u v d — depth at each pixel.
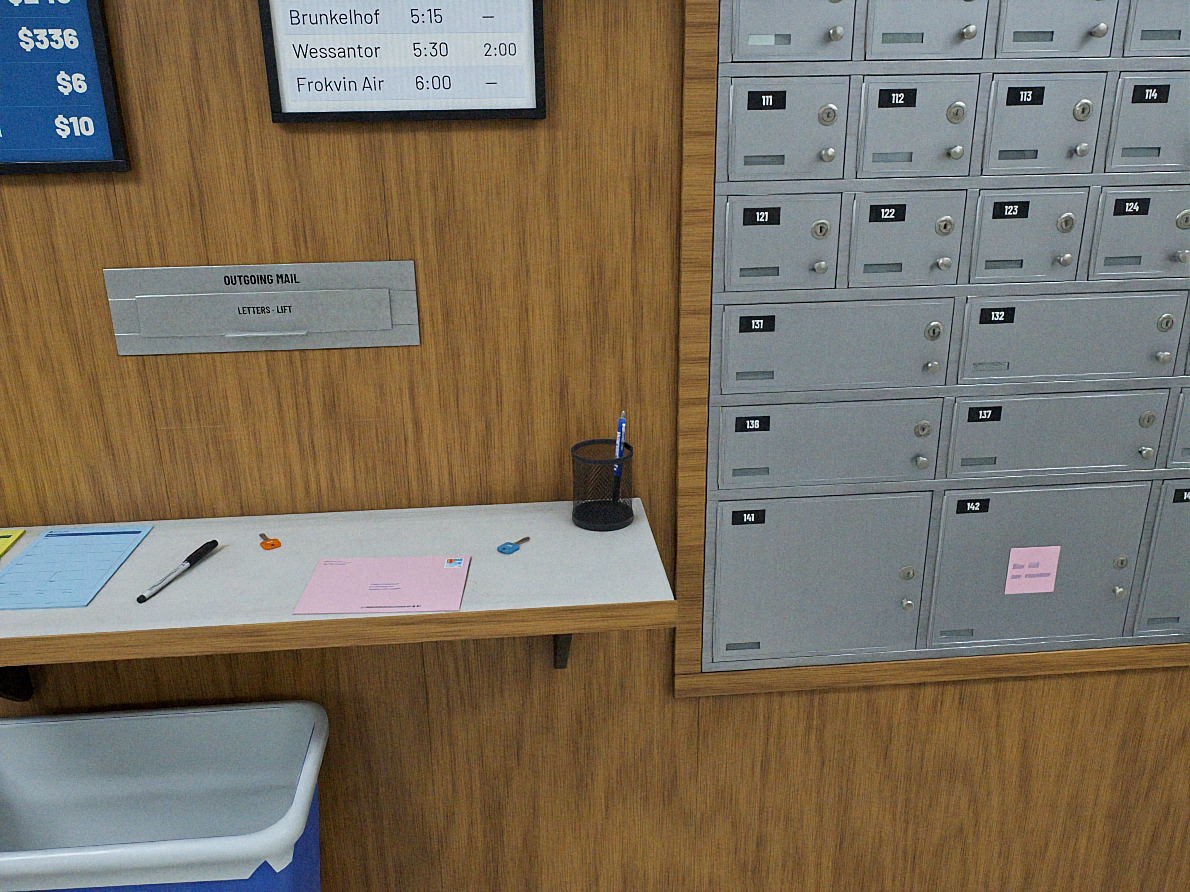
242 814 1.439
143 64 1.171
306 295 1.274
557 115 1.232
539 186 1.259
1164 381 1.418
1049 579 1.514
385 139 1.224
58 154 1.188
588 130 1.241
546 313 1.316
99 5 1.133
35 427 1.307
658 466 1.405
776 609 1.490
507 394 1.349
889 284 1.333
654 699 1.538
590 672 1.511
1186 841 1.735
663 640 1.503
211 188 1.225
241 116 1.200
